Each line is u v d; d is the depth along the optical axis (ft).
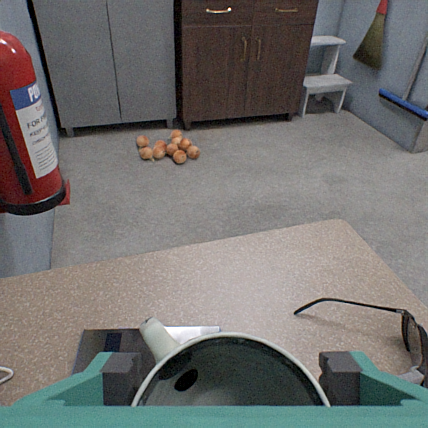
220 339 0.391
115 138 7.808
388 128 8.259
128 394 0.386
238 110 8.162
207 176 6.713
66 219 5.575
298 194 6.347
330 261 1.655
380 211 6.033
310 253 1.692
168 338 0.394
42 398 0.319
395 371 1.241
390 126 8.193
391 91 8.012
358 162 7.345
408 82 7.346
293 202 6.150
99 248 5.093
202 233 5.428
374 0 8.090
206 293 1.481
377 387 0.343
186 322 1.367
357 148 7.840
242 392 0.520
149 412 0.256
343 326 1.378
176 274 1.558
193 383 0.490
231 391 0.520
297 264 1.632
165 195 6.179
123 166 6.891
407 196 6.420
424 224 5.795
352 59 9.067
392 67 7.884
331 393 0.381
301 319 1.397
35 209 2.768
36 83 2.450
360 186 6.627
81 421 0.245
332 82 8.828
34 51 6.173
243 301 1.456
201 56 7.210
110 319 1.366
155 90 7.608
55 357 1.237
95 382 0.364
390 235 5.547
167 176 6.664
